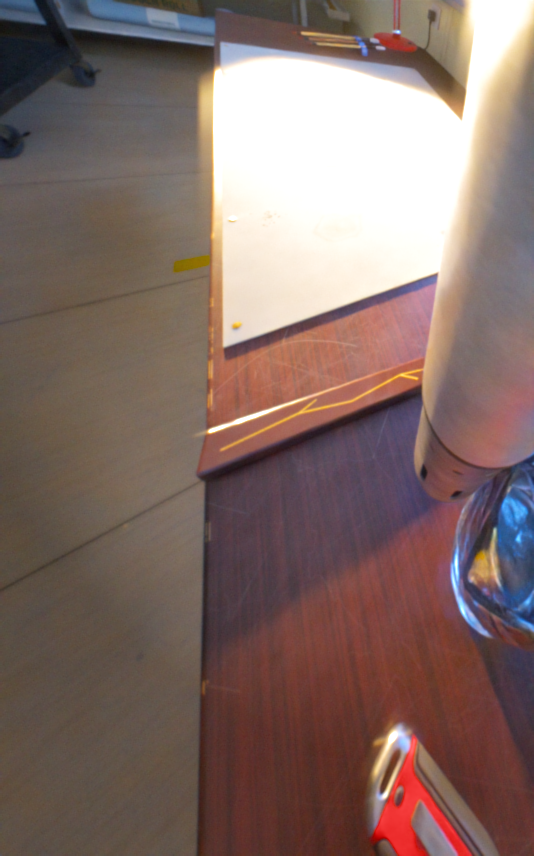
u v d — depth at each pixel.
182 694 0.487
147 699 0.476
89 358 0.740
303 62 0.805
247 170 0.459
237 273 0.341
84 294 0.831
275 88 0.661
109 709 0.462
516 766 0.182
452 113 0.879
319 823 0.154
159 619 0.527
